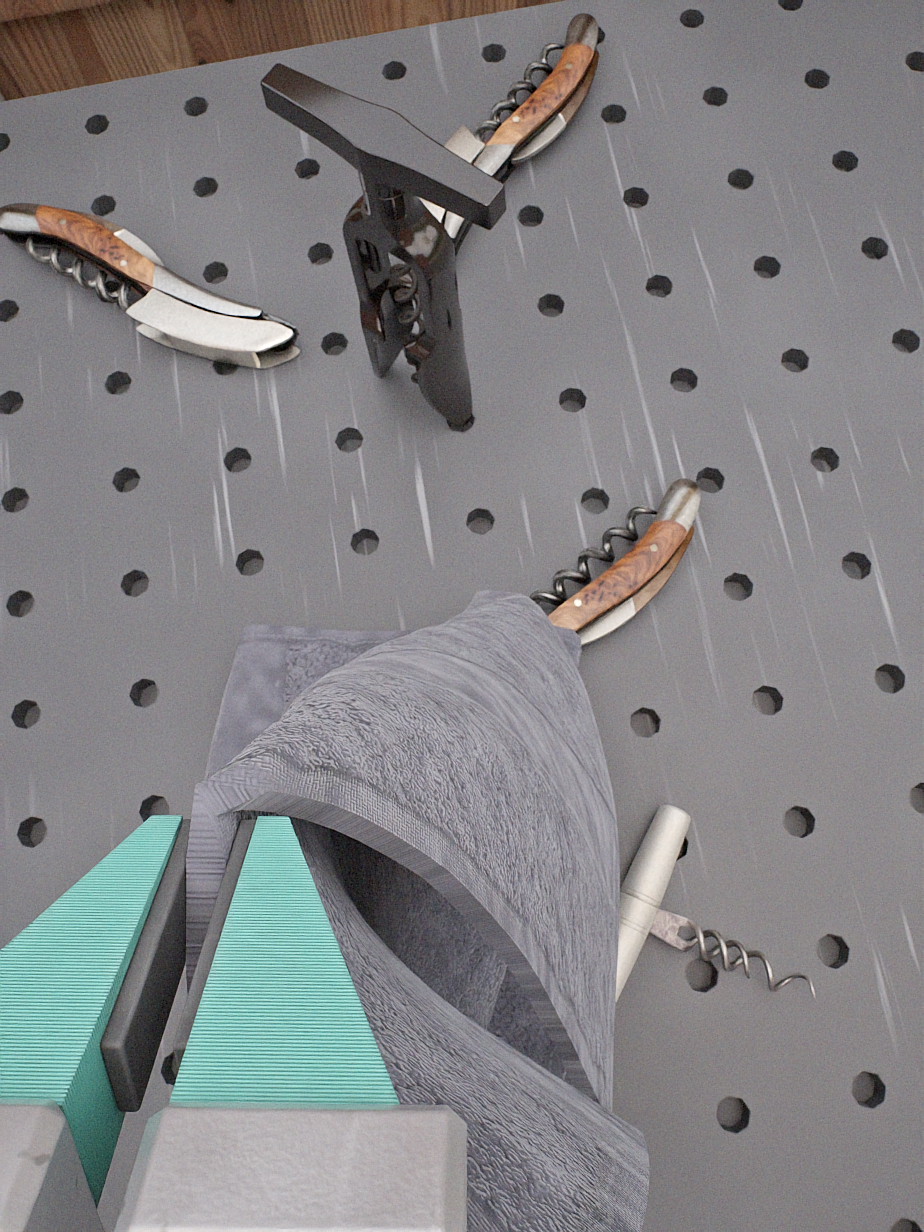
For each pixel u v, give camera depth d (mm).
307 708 151
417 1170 72
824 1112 376
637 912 384
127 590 455
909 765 409
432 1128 75
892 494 441
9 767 427
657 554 420
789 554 436
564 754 254
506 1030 381
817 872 400
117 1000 90
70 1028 85
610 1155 136
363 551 459
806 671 422
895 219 479
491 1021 382
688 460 450
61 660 439
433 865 144
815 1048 382
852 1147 373
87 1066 84
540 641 327
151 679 435
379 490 454
